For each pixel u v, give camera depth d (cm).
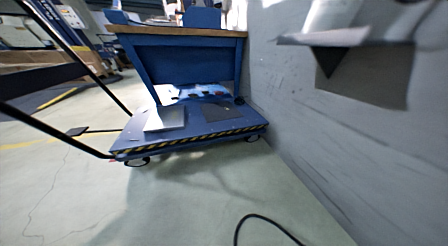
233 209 53.8
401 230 32.3
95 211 52.4
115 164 73.0
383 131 31.0
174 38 71.2
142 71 78.9
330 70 37.3
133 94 175.2
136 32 63.3
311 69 44.9
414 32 23.6
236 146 87.5
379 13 27.1
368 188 37.1
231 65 101.4
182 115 73.1
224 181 64.8
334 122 41.8
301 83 50.4
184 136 60.0
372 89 31.0
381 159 32.7
